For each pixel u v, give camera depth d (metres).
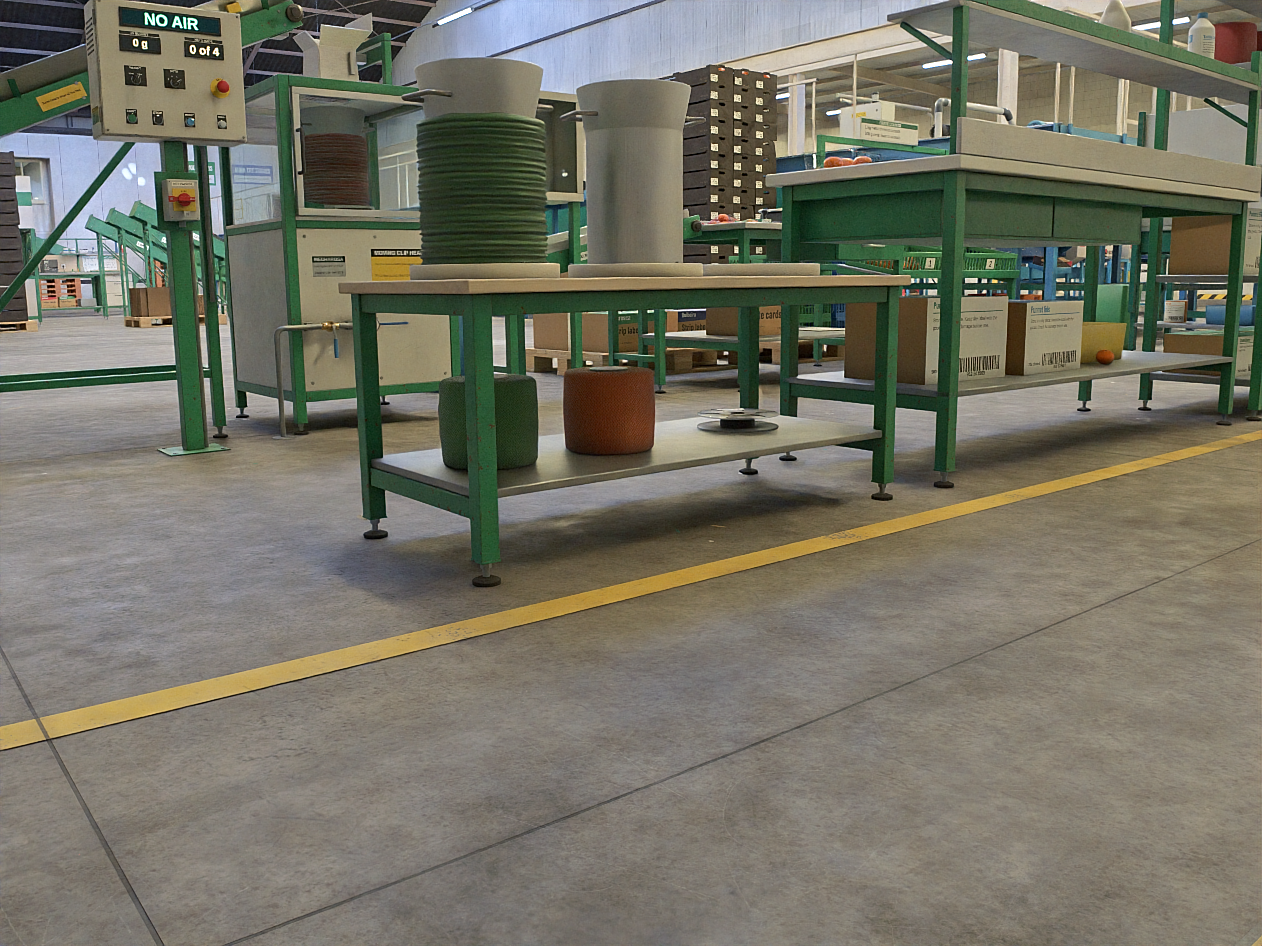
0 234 13.574
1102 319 7.719
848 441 2.539
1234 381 3.866
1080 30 2.890
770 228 5.080
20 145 32.740
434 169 2.044
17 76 3.399
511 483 1.989
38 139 33.036
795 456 3.253
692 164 10.150
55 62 3.462
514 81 2.025
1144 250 7.243
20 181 15.586
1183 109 22.214
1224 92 3.717
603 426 2.268
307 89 3.728
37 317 15.989
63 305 21.270
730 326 5.452
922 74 24.975
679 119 2.310
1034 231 3.052
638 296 2.076
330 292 3.909
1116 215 3.339
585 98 2.293
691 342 5.425
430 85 2.032
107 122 3.196
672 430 2.655
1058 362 3.285
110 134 3.221
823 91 27.597
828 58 10.256
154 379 3.692
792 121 22.948
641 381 2.284
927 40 2.646
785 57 22.880
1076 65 3.269
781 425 2.721
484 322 1.863
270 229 3.892
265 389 4.128
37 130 33.015
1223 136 6.715
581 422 2.284
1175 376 4.210
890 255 5.709
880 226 2.923
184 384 3.506
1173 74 3.396
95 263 21.981
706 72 9.851
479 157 2.018
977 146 2.629
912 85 25.070
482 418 1.887
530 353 6.420
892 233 2.894
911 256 6.131
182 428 3.554
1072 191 2.999
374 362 2.257
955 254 2.677
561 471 2.107
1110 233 3.328
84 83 3.549
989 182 2.739
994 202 2.909
